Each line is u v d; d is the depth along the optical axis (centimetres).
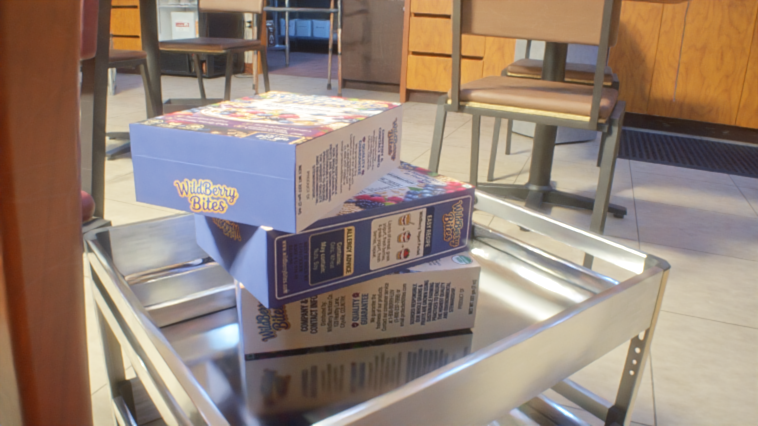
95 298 52.5
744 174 254.9
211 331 48.5
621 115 141.1
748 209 207.4
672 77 330.2
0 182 11.6
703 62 321.0
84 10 53.5
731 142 328.2
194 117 43.4
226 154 38.1
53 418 14.9
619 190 222.7
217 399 40.1
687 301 136.4
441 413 35.0
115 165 228.7
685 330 123.3
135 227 54.9
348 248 42.9
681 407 98.1
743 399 100.0
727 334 121.9
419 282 47.1
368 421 31.0
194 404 30.9
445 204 47.7
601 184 130.5
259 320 44.3
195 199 40.3
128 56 209.8
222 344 46.7
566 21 122.0
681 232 181.3
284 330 45.2
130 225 54.7
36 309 13.3
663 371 108.5
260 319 44.3
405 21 380.7
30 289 13.0
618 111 137.7
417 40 382.7
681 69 326.9
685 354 114.3
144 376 40.5
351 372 43.9
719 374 107.6
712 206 208.8
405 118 344.4
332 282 42.9
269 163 36.9
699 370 108.9
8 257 12.3
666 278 50.7
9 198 11.8
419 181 50.2
